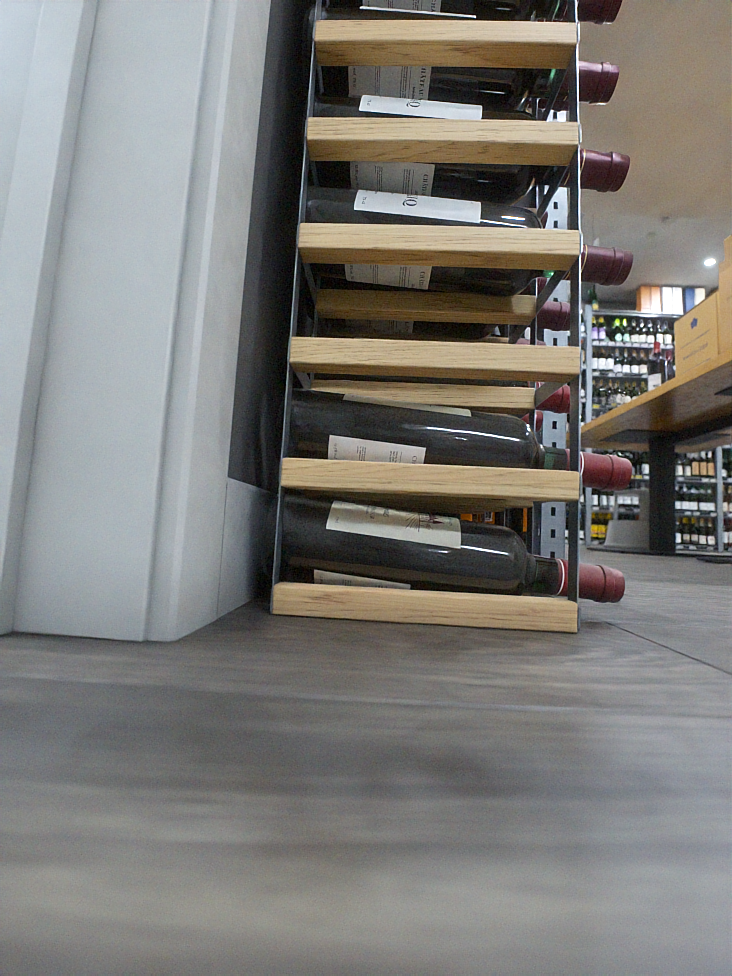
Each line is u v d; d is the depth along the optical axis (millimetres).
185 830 91
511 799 108
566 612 305
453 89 397
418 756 127
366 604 312
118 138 253
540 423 556
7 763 110
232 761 119
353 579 343
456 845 91
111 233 248
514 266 347
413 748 132
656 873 85
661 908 76
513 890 80
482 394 419
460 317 436
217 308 269
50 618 230
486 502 409
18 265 236
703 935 71
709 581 796
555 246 329
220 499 288
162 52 258
